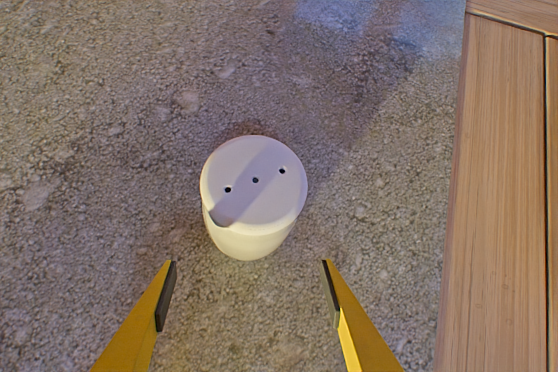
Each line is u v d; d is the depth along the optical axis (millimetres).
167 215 238
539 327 245
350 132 275
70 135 248
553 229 271
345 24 308
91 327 212
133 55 274
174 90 268
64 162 241
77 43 271
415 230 256
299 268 237
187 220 239
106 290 219
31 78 258
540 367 237
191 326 219
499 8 338
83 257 224
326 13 309
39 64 262
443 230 258
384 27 312
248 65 283
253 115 270
